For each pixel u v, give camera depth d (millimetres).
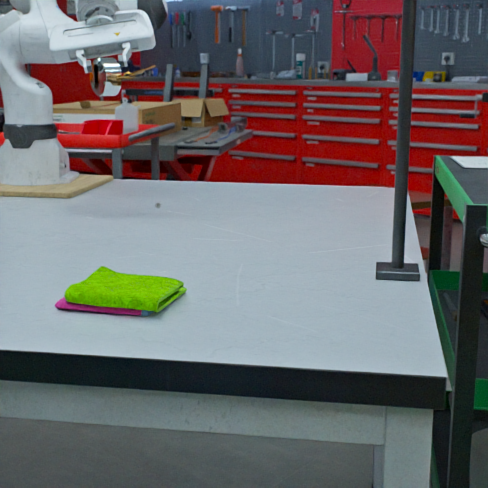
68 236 1413
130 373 834
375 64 6279
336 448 2361
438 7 6084
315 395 809
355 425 820
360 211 1683
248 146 6831
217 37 7400
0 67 1873
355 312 989
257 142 6766
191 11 7586
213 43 7482
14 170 1915
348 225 1533
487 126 5522
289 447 2364
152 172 3318
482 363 1567
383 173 6074
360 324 943
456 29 6025
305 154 6485
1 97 8843
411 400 796
